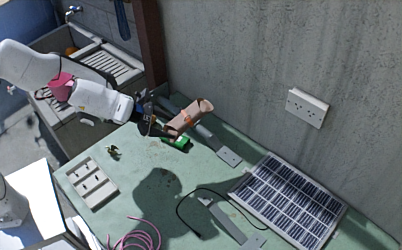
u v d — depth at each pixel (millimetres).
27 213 930
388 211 675
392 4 385
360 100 605
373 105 580
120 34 1259
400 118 524
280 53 727
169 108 1091
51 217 925
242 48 824
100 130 1295
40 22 1724
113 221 835
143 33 1016
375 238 701
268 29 709
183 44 1036
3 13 1467
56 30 1753
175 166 975
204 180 928
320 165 841
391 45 454
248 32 769
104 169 979
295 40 664
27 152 2033
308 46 644
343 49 570
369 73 545
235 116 1050
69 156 1229
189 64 1082
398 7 373
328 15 549
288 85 770
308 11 585
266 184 883
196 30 933
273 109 874
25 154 2018
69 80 1171
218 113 1125
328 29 572
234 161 969
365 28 490
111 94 752
